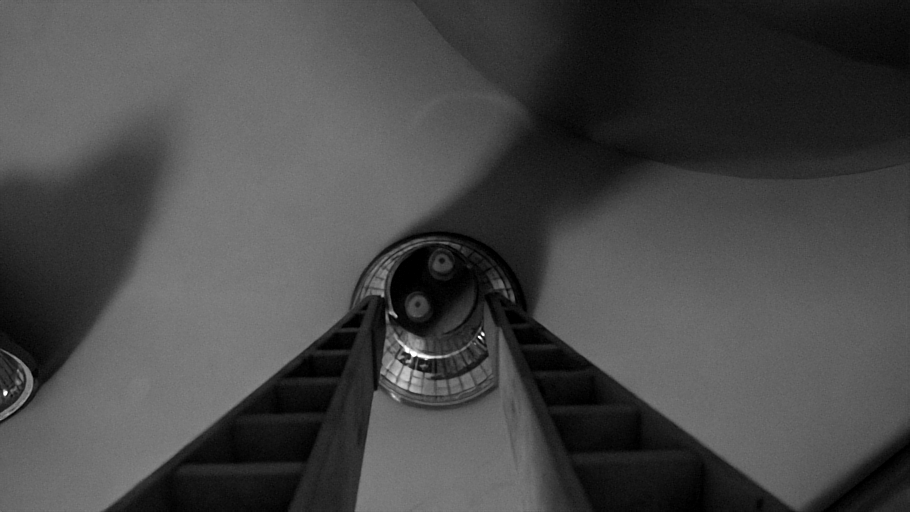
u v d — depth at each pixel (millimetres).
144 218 223
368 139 230
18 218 224
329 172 227
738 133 165
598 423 101
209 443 93
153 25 242
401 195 224
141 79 236
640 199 223
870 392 206
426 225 222
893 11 65
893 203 222
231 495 84
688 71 136
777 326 212
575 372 118
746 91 136
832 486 200
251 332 213
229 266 219
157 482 81
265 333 213
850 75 114
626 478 85
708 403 206
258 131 231
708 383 208
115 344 213
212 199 225
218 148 229
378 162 227
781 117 145
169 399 208
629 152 217
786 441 203
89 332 214
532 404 104
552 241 220
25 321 215
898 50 70
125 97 235
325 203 224
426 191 225
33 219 224
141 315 215
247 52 239
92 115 233
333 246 220
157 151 229
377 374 154
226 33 241
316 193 225
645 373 209
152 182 227
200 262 219
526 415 108
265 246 220
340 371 132
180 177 227
